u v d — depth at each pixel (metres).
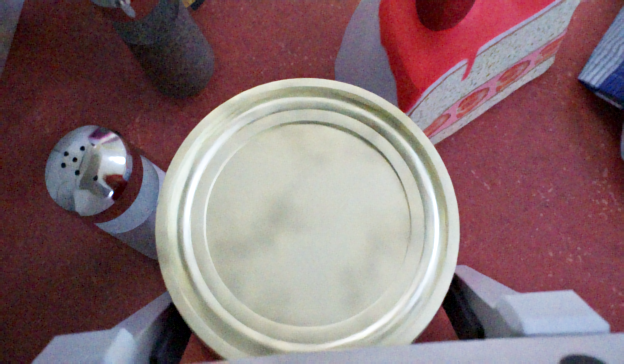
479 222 0.266
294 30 0.310
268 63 0.306
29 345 0.282
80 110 0.315
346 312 0.124
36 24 0.335
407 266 0.128
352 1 0.309
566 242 0.258
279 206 0.136
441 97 0.234
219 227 0.133
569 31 0.286
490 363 0.079
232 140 0.143
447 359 0.081
